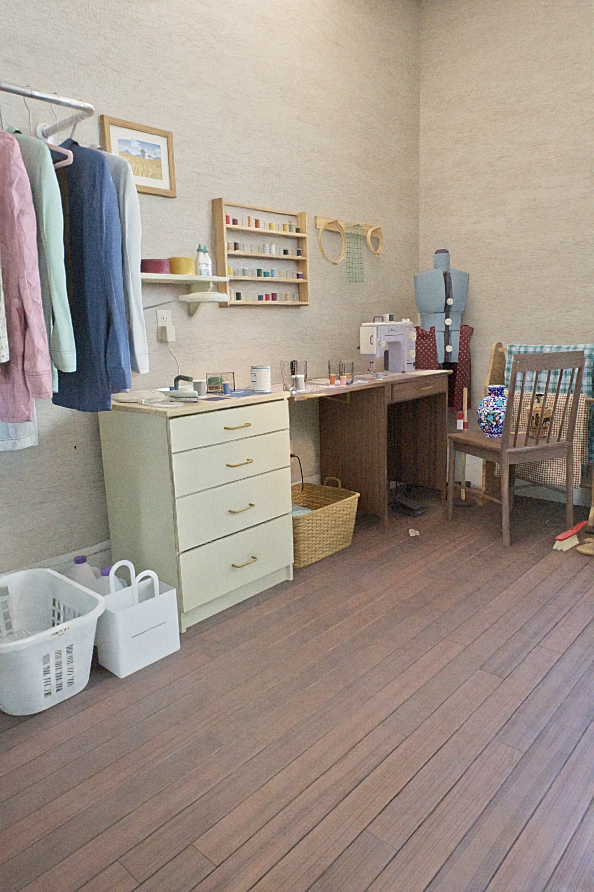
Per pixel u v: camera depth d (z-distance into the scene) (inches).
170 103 91.97
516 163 129.00
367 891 44.10
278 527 93.53
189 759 58.13
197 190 97.39
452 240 141.51
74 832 50.12
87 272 66.45
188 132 94.93
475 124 133.45
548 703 64.79
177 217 95.13
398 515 128.65
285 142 110.67
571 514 112.79
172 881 45.41
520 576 96.63
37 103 77.54
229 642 79.37
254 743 60.06
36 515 83.39
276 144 109.07
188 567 81.00
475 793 52.85
